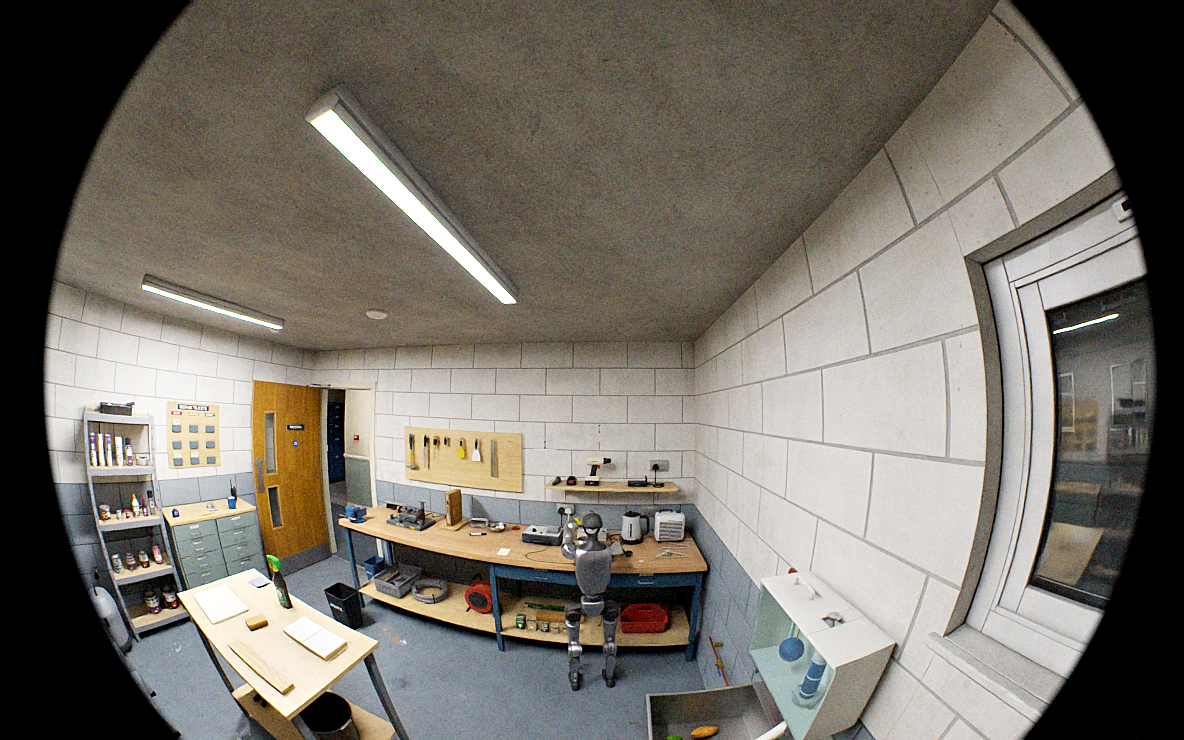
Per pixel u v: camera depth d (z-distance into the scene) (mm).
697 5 246
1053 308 143
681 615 2104
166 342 967
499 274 1219
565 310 1801
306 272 1017
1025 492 183
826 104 373
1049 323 158
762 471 1213
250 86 183
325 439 2890
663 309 1757
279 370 2351
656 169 661
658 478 2503
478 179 678
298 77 236
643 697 1398
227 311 1106
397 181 560
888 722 216
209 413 1446
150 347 794
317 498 2598
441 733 918
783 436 1057
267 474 1964
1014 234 177
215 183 344
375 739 622
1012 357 240
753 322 1342
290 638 631
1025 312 205
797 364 962
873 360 585
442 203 748
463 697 1264
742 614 1186
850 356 675
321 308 1497
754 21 252
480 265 1061
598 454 2553
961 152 222
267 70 178
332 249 888
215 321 1355
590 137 562
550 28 301
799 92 368
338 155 478
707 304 1640
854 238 608
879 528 504
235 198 441
